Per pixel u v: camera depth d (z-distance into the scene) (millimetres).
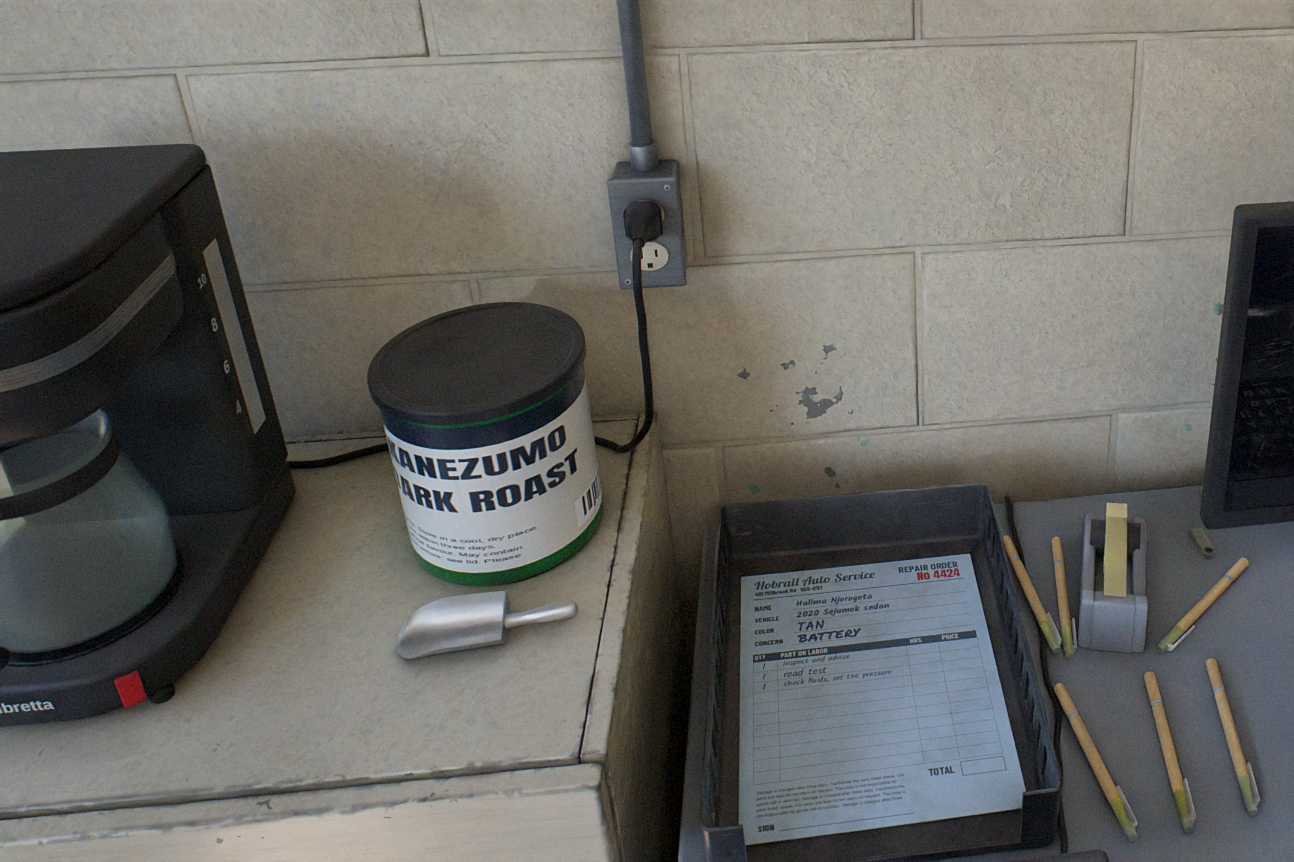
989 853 861
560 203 1061
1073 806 899
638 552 986
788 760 927
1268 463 1025
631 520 1012
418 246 1058
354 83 992
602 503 1018
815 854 856
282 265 1047
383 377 908
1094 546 1102
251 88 982
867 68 1052
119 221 779
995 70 1070
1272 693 998
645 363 991
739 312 1131
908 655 1027
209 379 900
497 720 821
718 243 1099
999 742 945
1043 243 1151
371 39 980
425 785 775
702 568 1131
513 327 976
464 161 1033
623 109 1035
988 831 875
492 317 990
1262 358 979
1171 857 860
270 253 1041
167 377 893
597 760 798
